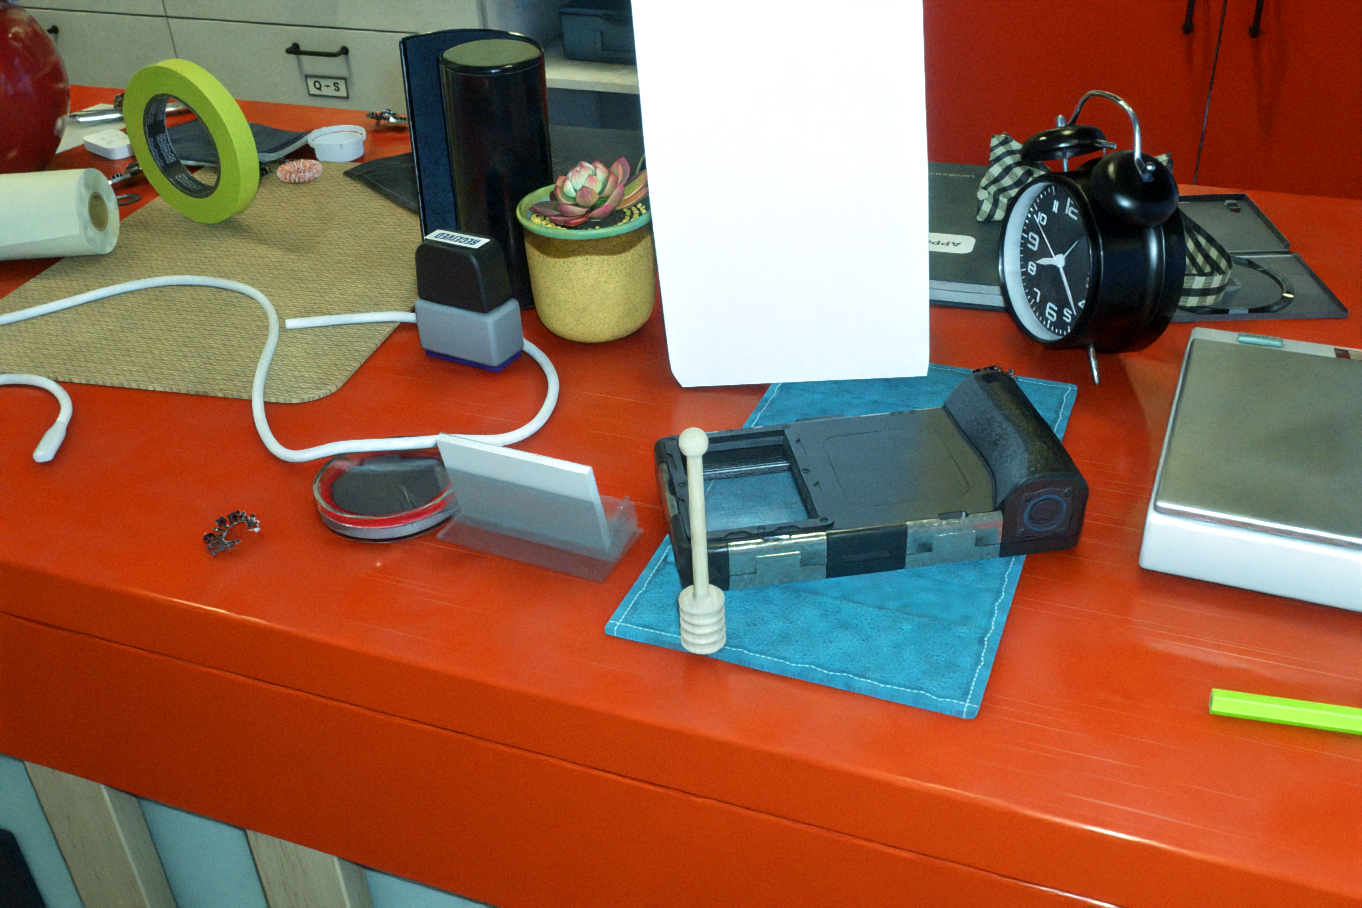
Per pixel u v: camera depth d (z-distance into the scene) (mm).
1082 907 526
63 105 1132
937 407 711
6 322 909
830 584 628
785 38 698
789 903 592
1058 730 548
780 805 561
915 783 527
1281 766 526
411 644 611
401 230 1023
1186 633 595
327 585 652
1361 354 749
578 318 831
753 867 588
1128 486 695
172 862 825
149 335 887
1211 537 604
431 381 823
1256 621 600
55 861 883
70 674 714
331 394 815
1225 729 544
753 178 729
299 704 651
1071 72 2087
